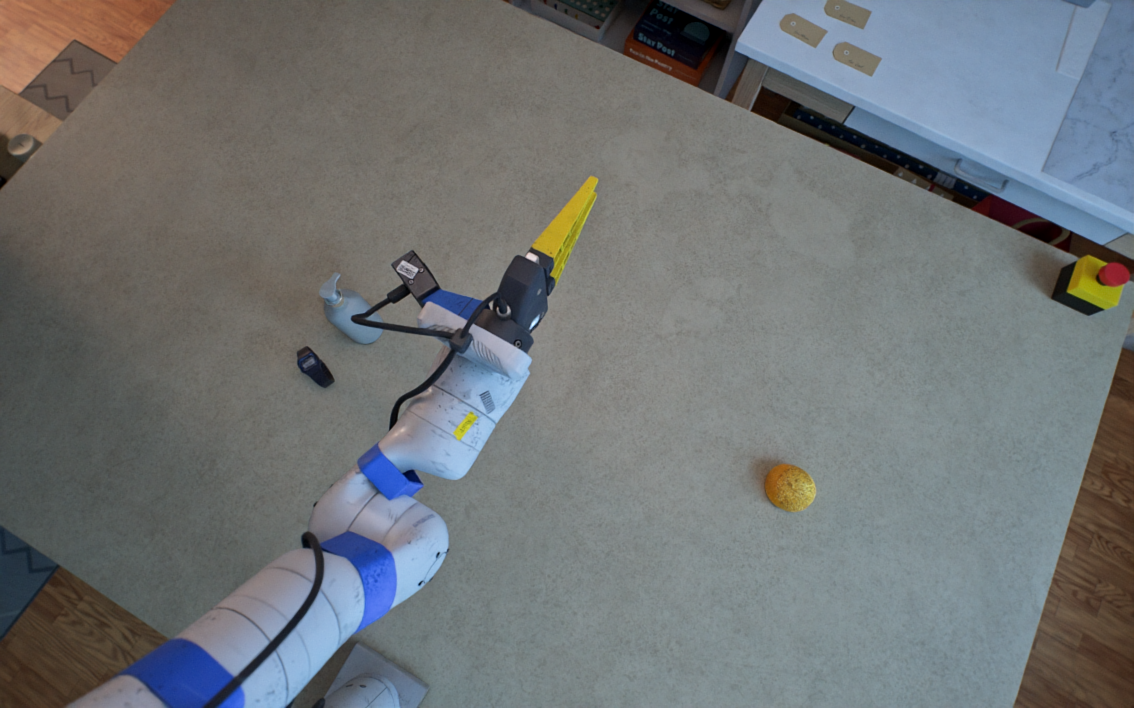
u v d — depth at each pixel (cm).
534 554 85.7
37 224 100.6
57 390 92.5
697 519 87.1
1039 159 103.0
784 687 80.9
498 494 88.1
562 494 88.1
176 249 99.3
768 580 84.8
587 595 84.2
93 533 86.5
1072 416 91.4
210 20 112.7
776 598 84.1
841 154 104.5
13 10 205.3
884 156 184.5
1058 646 149.1
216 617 30.1
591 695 80.6
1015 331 95.3
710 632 82.8
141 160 104.1
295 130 105.9
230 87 108.5
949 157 111.8
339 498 40.9
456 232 100.2
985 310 96.3
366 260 98.8
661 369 93.5
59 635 149.8
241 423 91.1
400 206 101.6
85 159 104.2
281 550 85.9
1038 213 112.1
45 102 194.1
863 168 103.7
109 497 88.0
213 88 108.4
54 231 100.3
